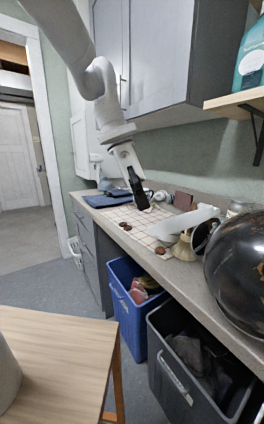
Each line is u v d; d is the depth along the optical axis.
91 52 0.285
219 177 0.756
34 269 1.632
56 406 0.257
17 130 3.029
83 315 1.170
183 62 0.472
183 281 0.351
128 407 0.723
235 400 0.494
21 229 2.500
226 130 0.686
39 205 3.694
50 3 0.203
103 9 0.781
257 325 0.195
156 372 0.659
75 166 1.562
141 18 0.583
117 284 0.833
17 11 1.034
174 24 0.477
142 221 0.665
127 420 0.684
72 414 0.249
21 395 0.267
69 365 0.313
